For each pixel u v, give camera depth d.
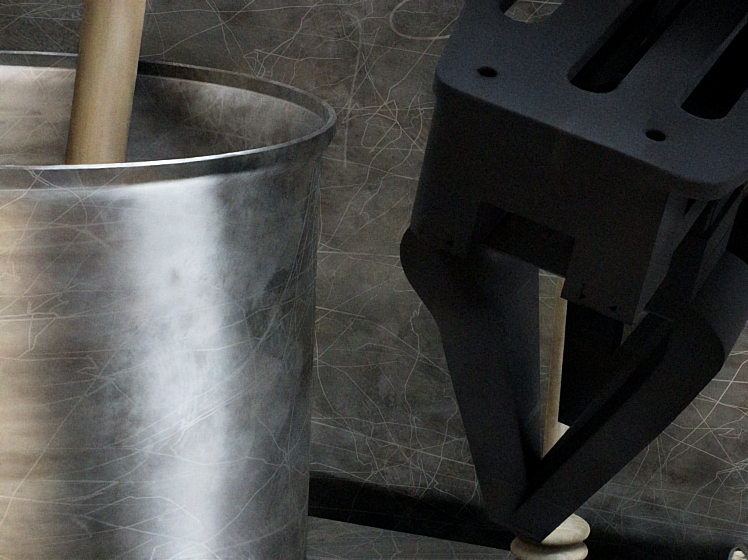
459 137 0.296
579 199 0.293
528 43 0.307
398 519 0.658
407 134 0.633
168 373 0.352
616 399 0.350
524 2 0.613
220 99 0.430
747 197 0.396
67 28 0.660
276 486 0.380
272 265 0.367
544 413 0.636
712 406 0.620
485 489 0.390
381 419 0.653
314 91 0.639
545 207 0.295
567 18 0.316
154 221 0.345
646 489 0.631
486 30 0.308
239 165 0.351
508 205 0.298
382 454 0.656
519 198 0.296
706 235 0.326
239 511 0.370
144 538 0.356
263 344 0.369
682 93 0.304
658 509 0.631
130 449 0.351
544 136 0.290
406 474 0.655
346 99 0.636
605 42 0.344
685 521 0.629
